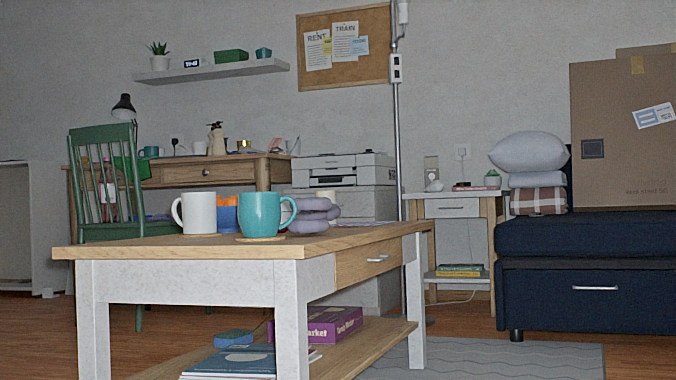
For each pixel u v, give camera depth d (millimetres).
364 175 3040
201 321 2997
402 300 2781
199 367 1466
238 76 3792
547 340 2370
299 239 1299
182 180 3260
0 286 4063
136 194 2814
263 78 3746
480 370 1978
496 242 2313
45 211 4043
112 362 2266
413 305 2022
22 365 2268
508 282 2294
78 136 2937
